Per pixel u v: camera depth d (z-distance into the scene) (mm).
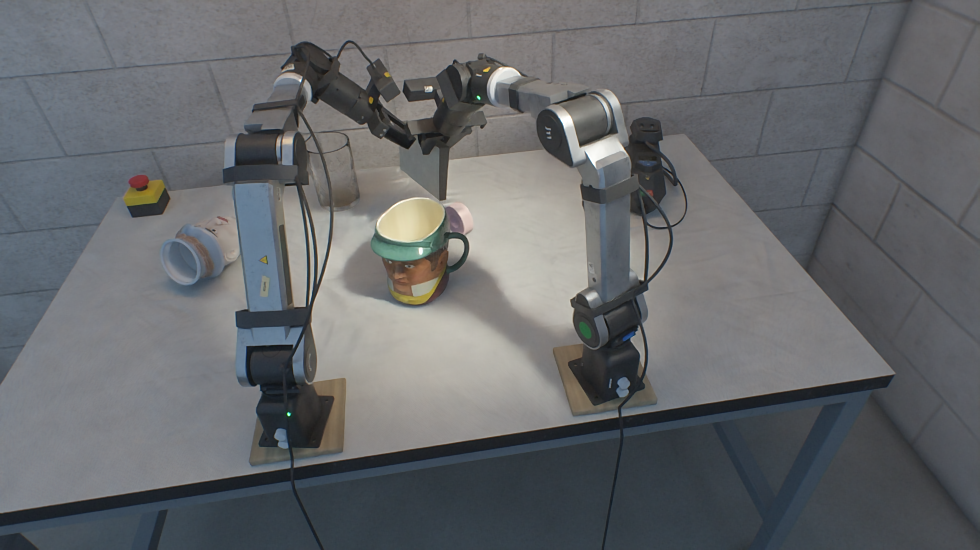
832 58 1528
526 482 1590
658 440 1672
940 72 1399
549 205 1318
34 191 1477
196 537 1510
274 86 903
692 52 1469
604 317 818
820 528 1463
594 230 758
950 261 1431
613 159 712
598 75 1475
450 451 871
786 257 1147
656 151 1254
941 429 1515
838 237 1827
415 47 1374
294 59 946
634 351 849
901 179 1553
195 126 1425
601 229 747
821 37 1487
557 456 1646
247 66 1352
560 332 1018
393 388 939
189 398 940
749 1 1406
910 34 1472
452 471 1624
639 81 1499
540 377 944
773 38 1473
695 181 1369
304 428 831
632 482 1577
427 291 1058
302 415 824
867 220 1694
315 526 1519
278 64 1359
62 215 1529
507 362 971
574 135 704
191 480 828
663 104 1549
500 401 911
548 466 1624
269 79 1377
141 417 915
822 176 1767
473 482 1596
